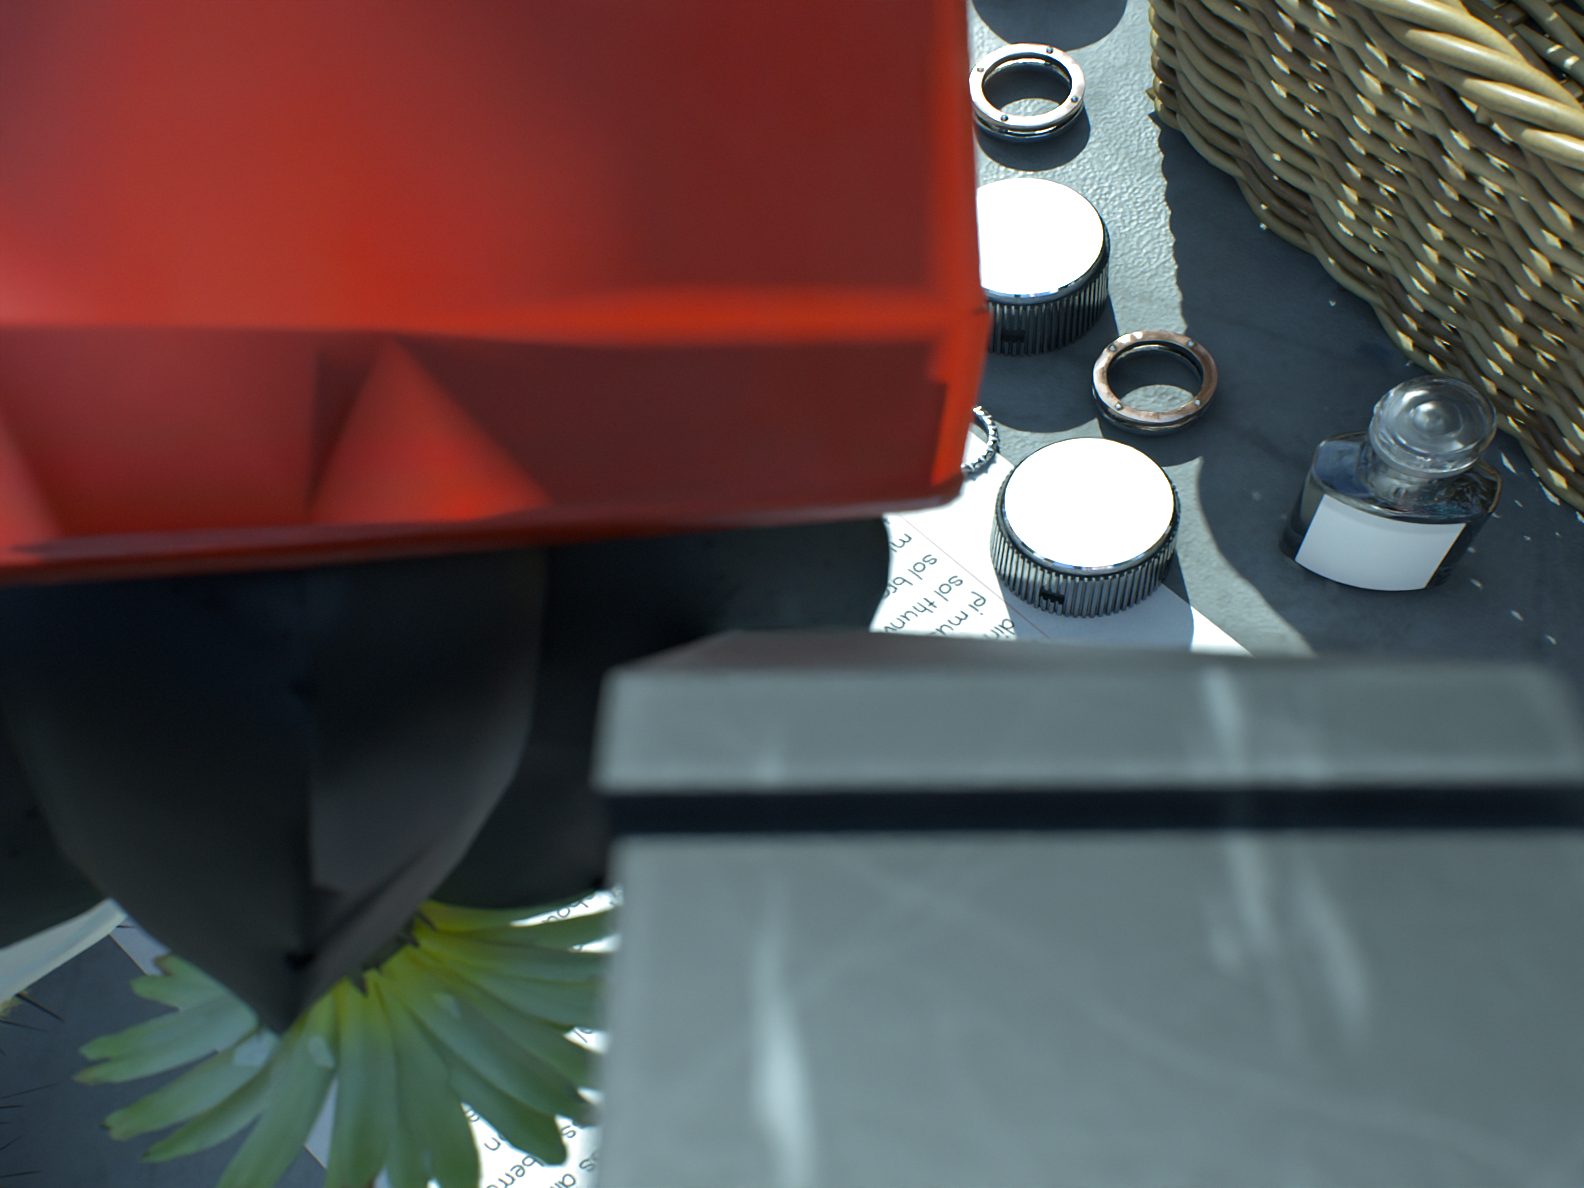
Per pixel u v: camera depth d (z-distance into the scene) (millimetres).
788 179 132
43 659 124
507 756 138
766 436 136
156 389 109
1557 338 408
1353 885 55
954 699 59
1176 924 54
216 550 114
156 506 112
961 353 144
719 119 128
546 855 161
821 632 123
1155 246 486
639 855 56
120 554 111
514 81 119
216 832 126
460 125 117
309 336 113
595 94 122
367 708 124
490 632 131
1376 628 446
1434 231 409
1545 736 57
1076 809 56
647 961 53
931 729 57
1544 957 53
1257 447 464
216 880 129
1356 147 412
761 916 54
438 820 134
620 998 52
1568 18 496
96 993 433
